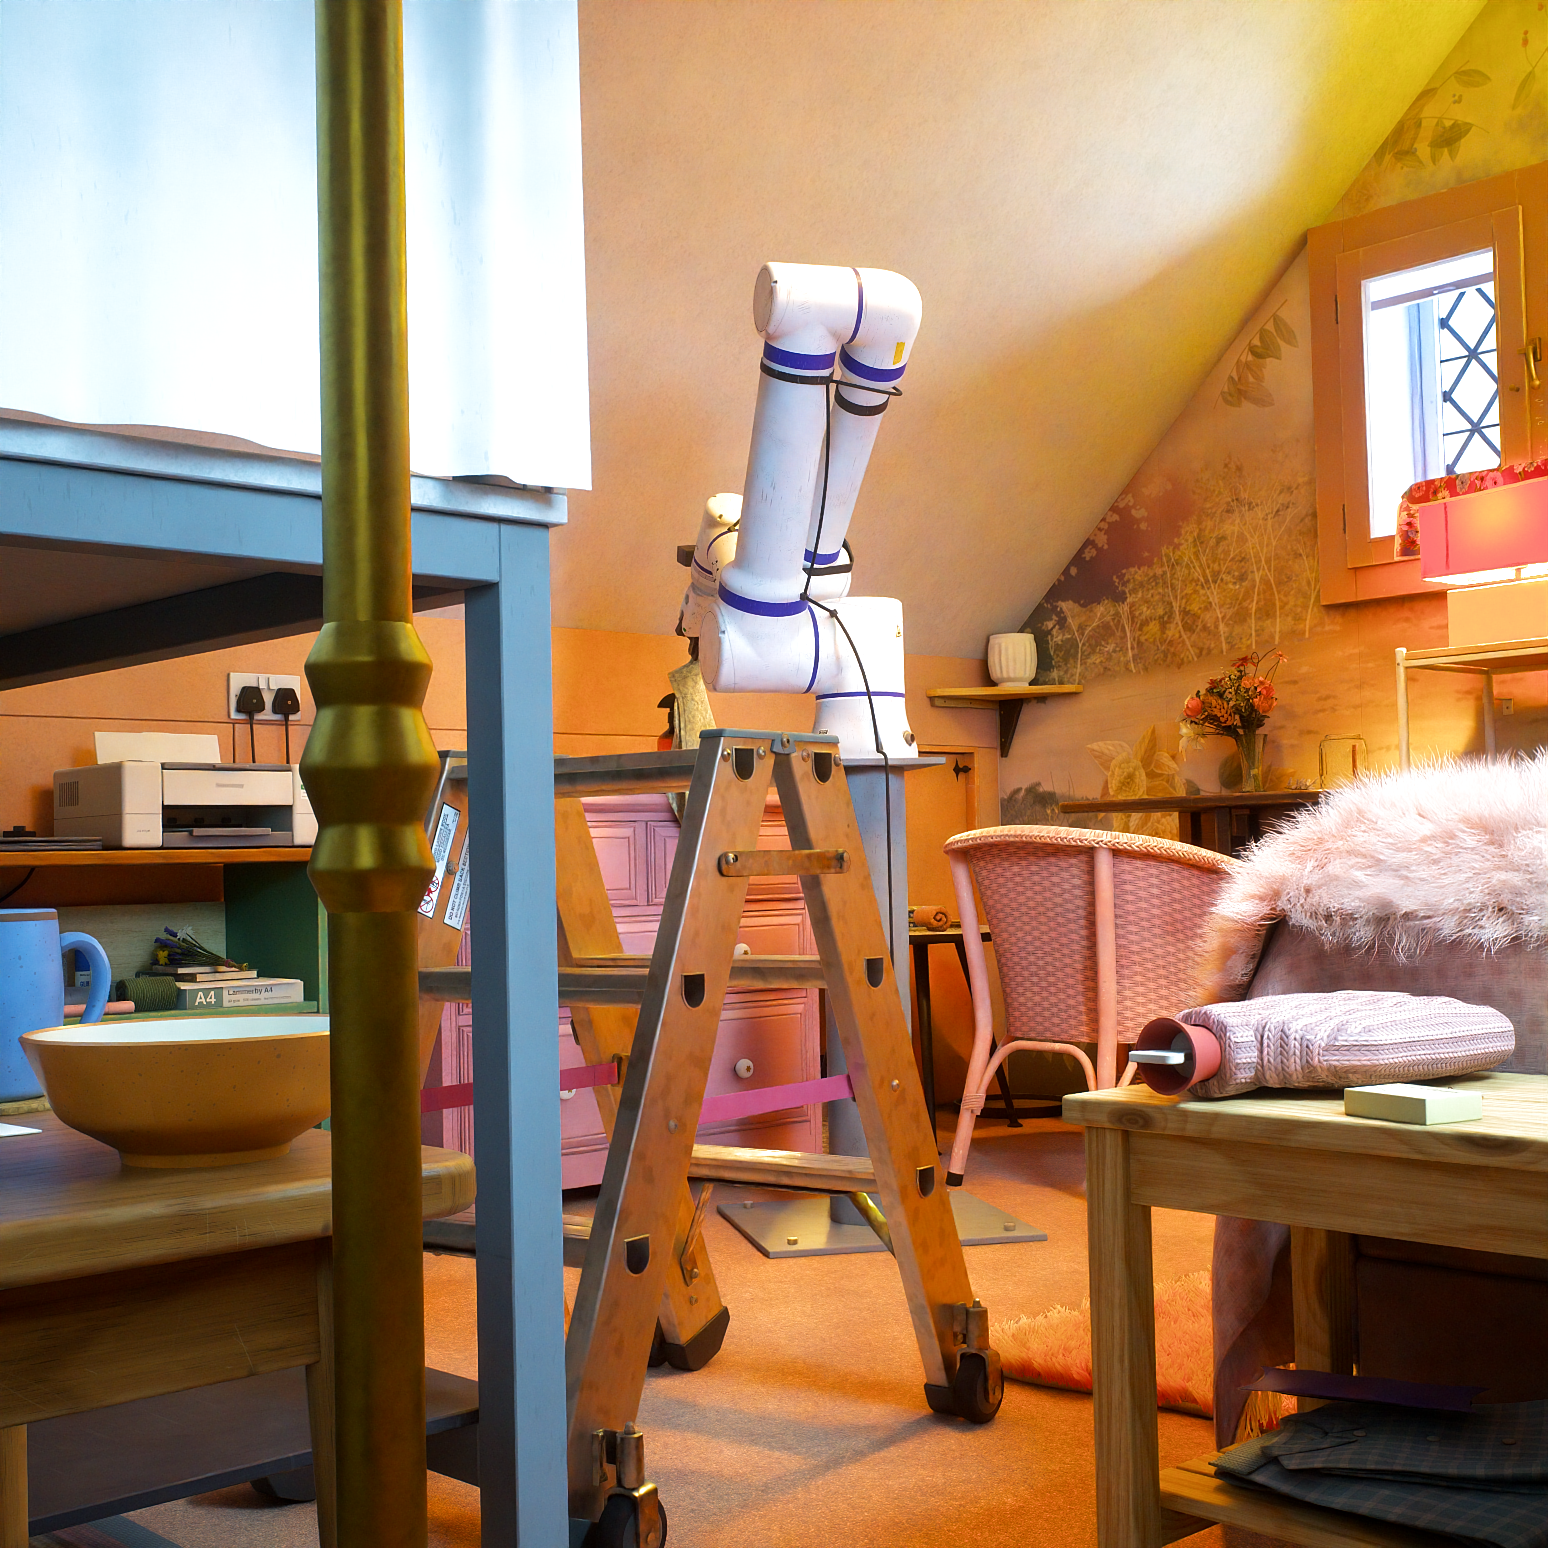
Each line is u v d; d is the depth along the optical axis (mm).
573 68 1517
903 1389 2421
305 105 1360
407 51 1431
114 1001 3596
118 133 1257
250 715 3867
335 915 601
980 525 4876
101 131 1255
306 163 1358
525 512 1497
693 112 3542
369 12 610
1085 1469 2087
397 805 598
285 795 3508
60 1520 1275
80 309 1247
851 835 2181
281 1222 745
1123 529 5055
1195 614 4890
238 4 1320
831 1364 2551
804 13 3499
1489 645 3859
